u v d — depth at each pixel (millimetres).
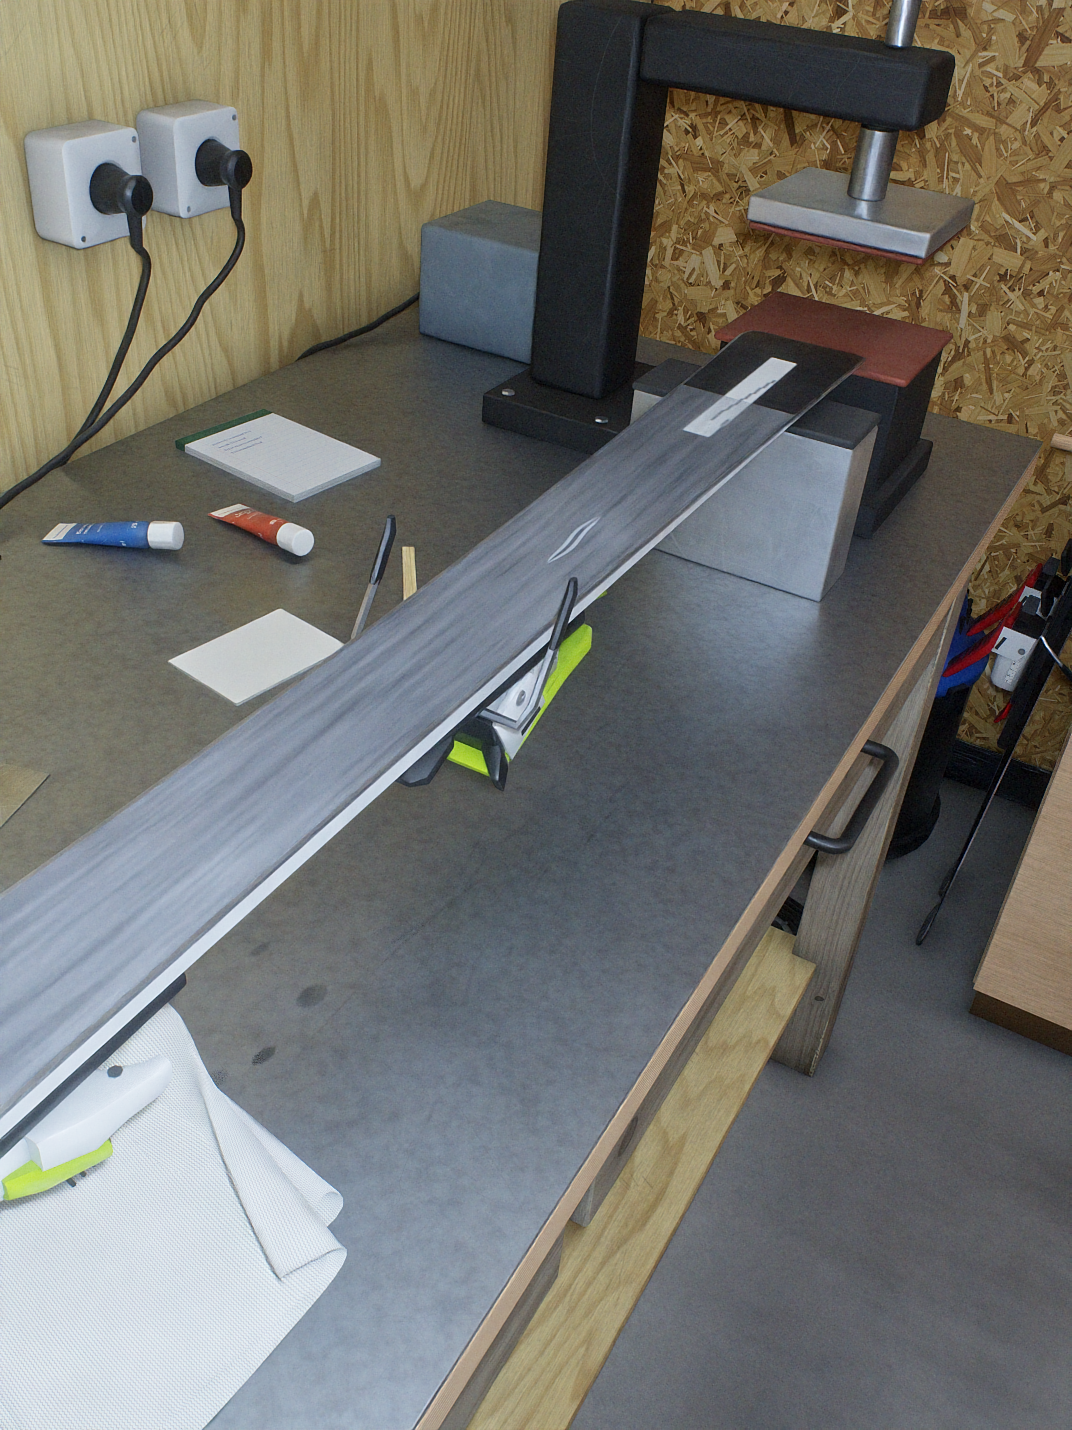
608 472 853
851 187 1072
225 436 1180
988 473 1263
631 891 746
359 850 756
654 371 1034
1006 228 1898
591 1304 1286
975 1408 1436
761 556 1036
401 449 1203
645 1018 670
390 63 1360
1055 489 2041
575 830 786
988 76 1818
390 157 1415
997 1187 1671
